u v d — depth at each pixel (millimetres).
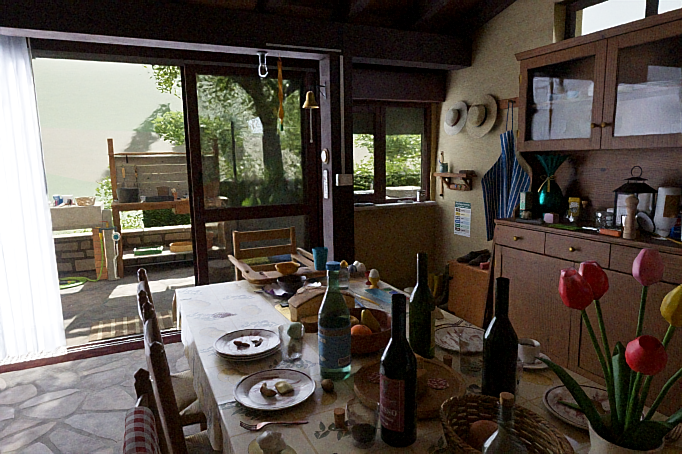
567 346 2563
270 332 1402
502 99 3436
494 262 3032
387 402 873
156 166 5621
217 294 1907
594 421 596
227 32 2878
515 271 2882
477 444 830
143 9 2665
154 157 5598
